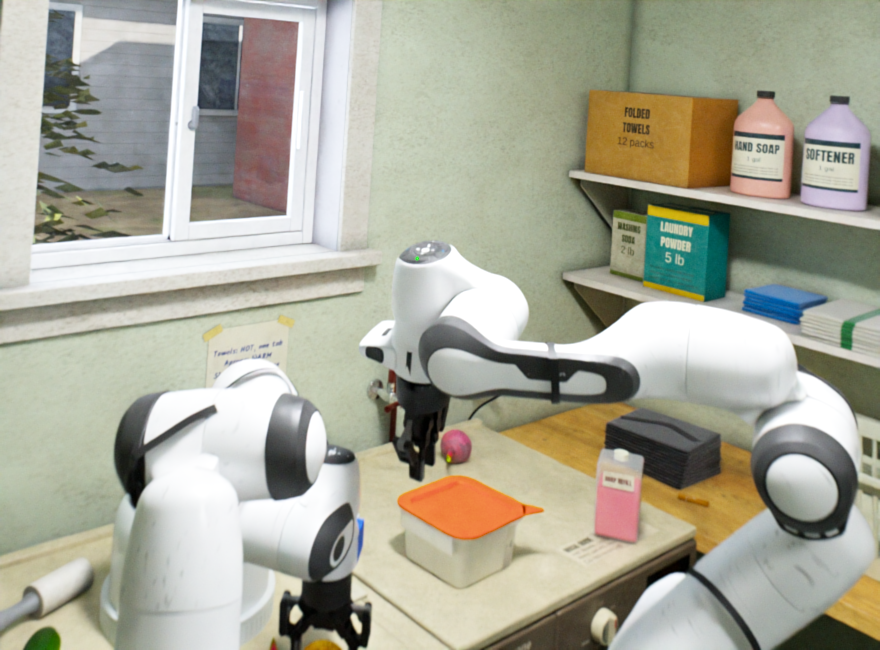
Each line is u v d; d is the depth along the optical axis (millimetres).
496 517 1682
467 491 1778
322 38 2218
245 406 934
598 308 2768
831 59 2398
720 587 1031
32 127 1665
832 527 934
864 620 1762
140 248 1931
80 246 1878
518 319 1154
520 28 2533
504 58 2495
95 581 1567
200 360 1922
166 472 889
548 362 1042
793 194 2425
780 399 1006
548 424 2606
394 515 1862
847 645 2291
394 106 2245
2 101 1629
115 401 1802
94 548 1669
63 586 1480
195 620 798
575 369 1034
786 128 2305
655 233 2542
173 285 1820
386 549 1730
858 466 967
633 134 2532
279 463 899
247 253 2054
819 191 2192
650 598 1139
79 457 1759
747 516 2126
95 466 1781
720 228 2465
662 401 2723
